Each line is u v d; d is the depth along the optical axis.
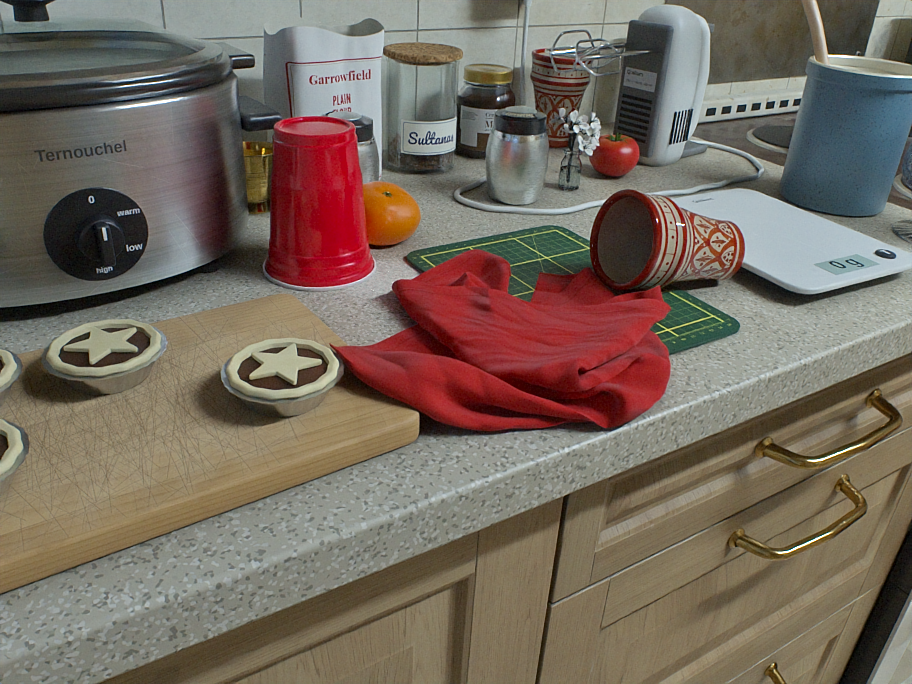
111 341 0.459
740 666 0.867
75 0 0.743
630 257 0.662
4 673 0.317
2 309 0.573
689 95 0.944
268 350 0.468
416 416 0.449
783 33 1.288
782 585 0.827
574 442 0.463
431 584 0.498
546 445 0.459
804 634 0.937
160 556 0.368
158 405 0.445
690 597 0.724
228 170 0.615
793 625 0.901
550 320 0.578
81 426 0.424
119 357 0.451
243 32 0.839
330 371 0.444
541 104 1.004
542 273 0.662
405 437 0.447
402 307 0.605
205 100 0.570
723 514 0.674
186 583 0.354
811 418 0.687
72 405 0.440
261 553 0.373
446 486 0.423
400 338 0.558
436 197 0.834
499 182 0.811
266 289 0.622
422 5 0.935
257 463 0.404
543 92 0.991
